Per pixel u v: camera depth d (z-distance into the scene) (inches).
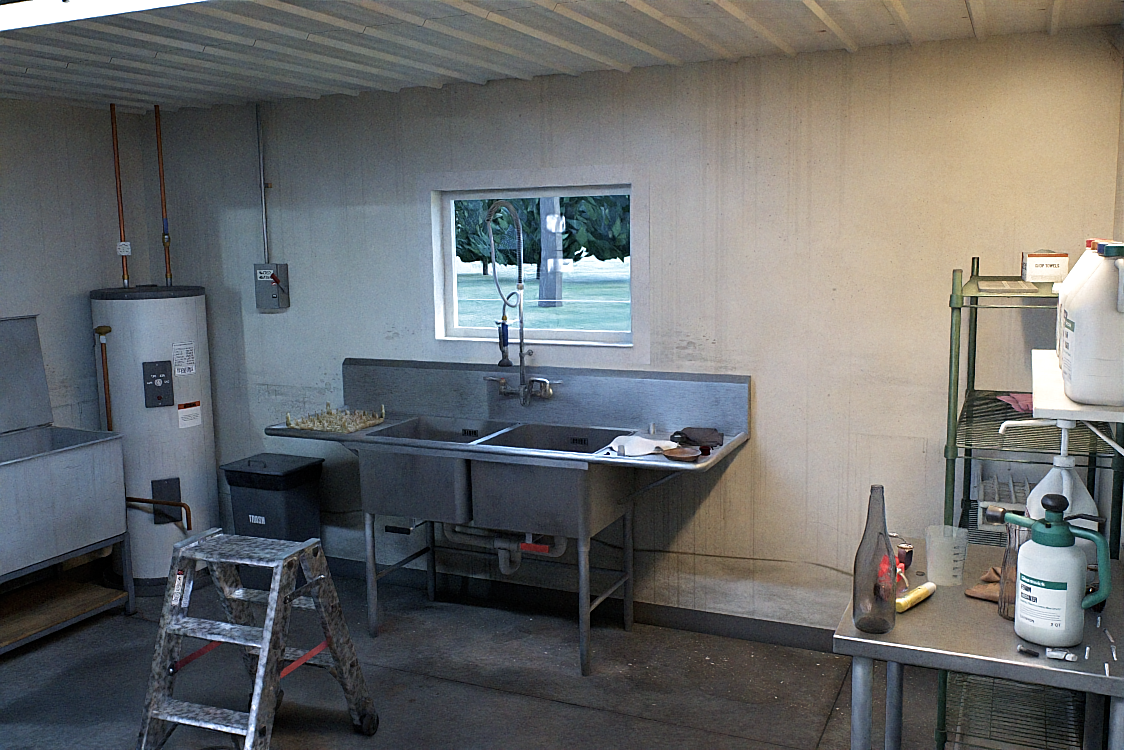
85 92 182.38
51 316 194.01
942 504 153.56
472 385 183.36
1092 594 79.17
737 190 160.36
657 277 167.88
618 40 137.23
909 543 106.72
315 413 182.82
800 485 162.39
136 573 195.87
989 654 78.97
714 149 161.04
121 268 208.56
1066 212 141.36
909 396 153.50
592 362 174.90
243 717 121.41
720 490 168.18
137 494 193.50
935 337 150.81
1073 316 73.06
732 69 158.17
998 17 130.08
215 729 119.76
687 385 166.11
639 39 140.80
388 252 189.50
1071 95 139.22
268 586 194.27
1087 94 138.40
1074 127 139.58
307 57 146.68
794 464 162.34
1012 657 78.35
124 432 192.10
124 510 183.00
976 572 97.51
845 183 153.31
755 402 163.69
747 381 162.15
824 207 155.08
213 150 203.86
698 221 163.69
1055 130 140.59
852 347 156.09
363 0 113.49
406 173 185.58
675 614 174.35
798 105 154.69
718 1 115.60
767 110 156.75
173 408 193.50
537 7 119.41
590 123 169.25
